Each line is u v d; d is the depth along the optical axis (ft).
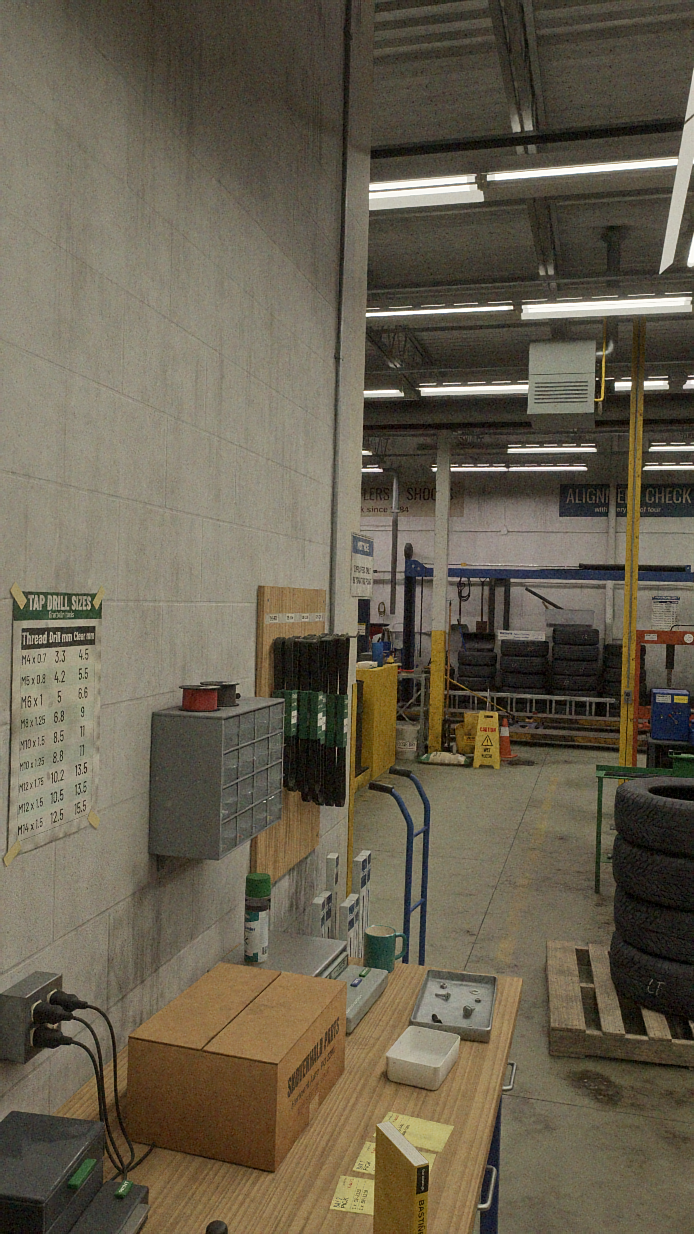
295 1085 5.278
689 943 13.014
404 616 52.284
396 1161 4.270
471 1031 6.600
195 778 6.564
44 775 5.370
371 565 12.766
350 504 11.652
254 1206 4.750
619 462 52.086
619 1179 10.041
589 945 15.844
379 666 33.549
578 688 50.091
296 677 8.844
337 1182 4.964
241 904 8.463
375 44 16.481
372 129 19.550
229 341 7.805
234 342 7.909
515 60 13.826
